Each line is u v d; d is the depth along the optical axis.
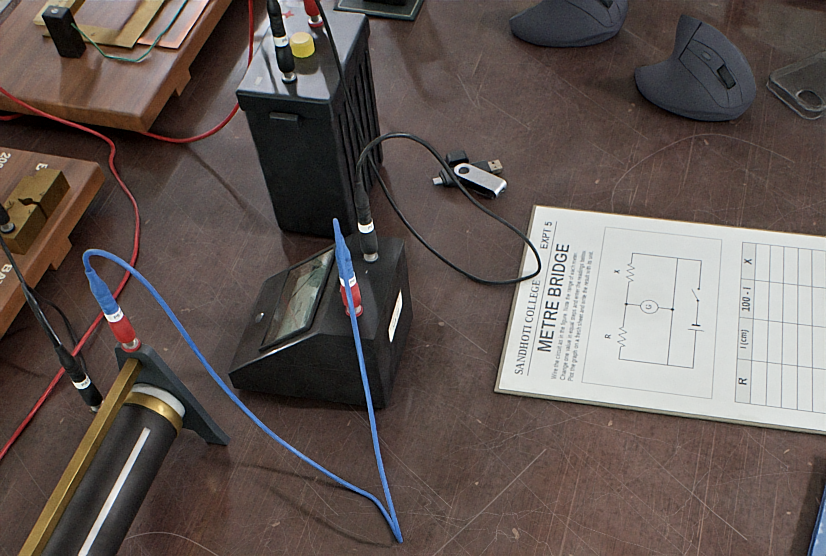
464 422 0.649
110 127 0.816
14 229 0.682
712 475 0.623
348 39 0.653
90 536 0.538
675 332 0.683
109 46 0.821
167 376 0.578
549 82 0.836
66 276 0.727
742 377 0.660
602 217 0.744
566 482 0.622
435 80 0.840
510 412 0.652
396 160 0.787
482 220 0.749
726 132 0.797
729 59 0.763
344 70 0.639
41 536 0.504
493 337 0.687
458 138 0.800
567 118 0.810
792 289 0.701
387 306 0.603
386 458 0.635
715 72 0.769
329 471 0.631
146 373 0.579
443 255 0.730
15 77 0.803
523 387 0.660
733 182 0.766
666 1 0.894
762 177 0.768
